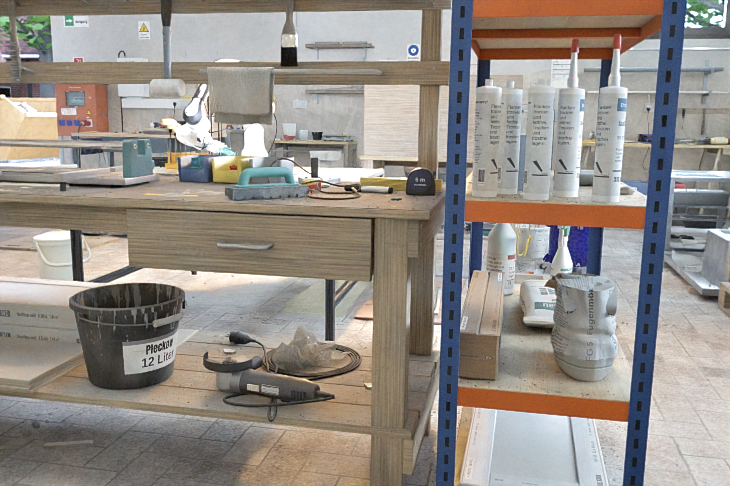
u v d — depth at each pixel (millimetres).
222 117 2197
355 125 7984
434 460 2059
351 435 2219
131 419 2313
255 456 2072
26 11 2324
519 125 1407
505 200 1314
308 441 2173
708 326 3473
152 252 1682
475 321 1487
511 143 1405
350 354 2145
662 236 1255
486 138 1344
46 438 2169
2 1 2335
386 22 7719
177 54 8281
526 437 1690
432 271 2122
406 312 1599
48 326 2148
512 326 1793
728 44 7061
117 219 1729
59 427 2247
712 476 1996
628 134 7398
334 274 1596
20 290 2332
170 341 1911
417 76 2097
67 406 2409
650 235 1259
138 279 4293
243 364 1796
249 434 2215
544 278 4213
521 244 5119
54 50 8599
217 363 1779
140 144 1987
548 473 1519
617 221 1269
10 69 2307
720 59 7099
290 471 1987
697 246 5737
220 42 8148
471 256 2239
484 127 1341
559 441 1672
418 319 2157
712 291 3926
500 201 1309
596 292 1389
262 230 1614
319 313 3602
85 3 2276
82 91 8271
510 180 1418
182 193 1789
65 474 1954
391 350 1621
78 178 1843
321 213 1573
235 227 1626
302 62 2162
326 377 1971
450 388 1386
